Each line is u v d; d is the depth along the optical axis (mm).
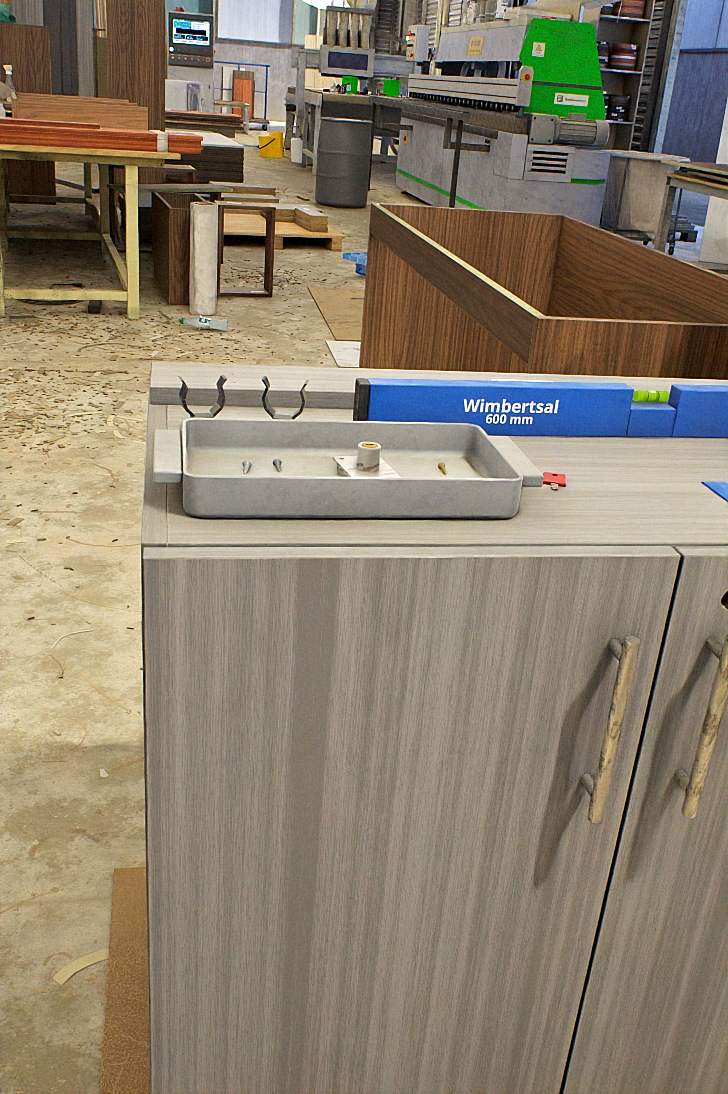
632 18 9692
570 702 824
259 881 846
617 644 798
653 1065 1035
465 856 874
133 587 2321
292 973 896
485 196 7941
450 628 775
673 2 9754
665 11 9775
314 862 848
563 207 7588
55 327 4460
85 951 1367
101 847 1550
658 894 933
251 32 23608
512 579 766
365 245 7342
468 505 800
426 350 3158
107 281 5461
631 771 866
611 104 10122
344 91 11766
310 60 13054
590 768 857
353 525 782
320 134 9189
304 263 6448
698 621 812
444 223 3006
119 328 4531
